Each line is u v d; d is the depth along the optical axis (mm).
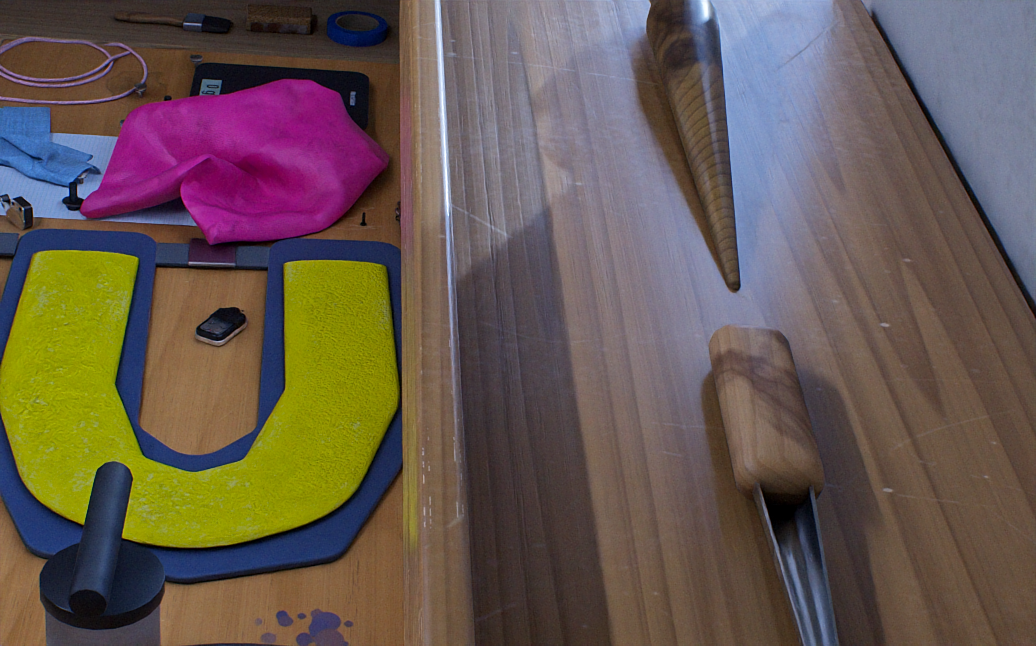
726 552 497
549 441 533
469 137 693
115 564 1250
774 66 774
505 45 767
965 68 719
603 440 536
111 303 1961
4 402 1798
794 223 658
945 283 631
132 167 2216
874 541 507
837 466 535
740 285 616
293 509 1695
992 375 584
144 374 1889
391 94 2497
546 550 491
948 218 672
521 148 689
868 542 506
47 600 1269
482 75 740
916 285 629
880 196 682
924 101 767
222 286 2046
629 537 499
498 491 511
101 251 2069
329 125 2237
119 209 2130
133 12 3628
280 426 1802
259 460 1753
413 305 536
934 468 539
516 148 689
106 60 2488
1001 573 500
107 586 1223
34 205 2157
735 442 520
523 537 495
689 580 486
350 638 1584
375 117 2433
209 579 1628
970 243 657
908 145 721
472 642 414
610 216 650
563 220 645
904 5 802
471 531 495
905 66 796
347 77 2486
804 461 509
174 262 2067
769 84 758
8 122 2324
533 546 492
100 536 1255
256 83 2445
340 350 1921
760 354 555
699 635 468
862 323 604
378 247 2132
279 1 3778
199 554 1647
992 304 622
